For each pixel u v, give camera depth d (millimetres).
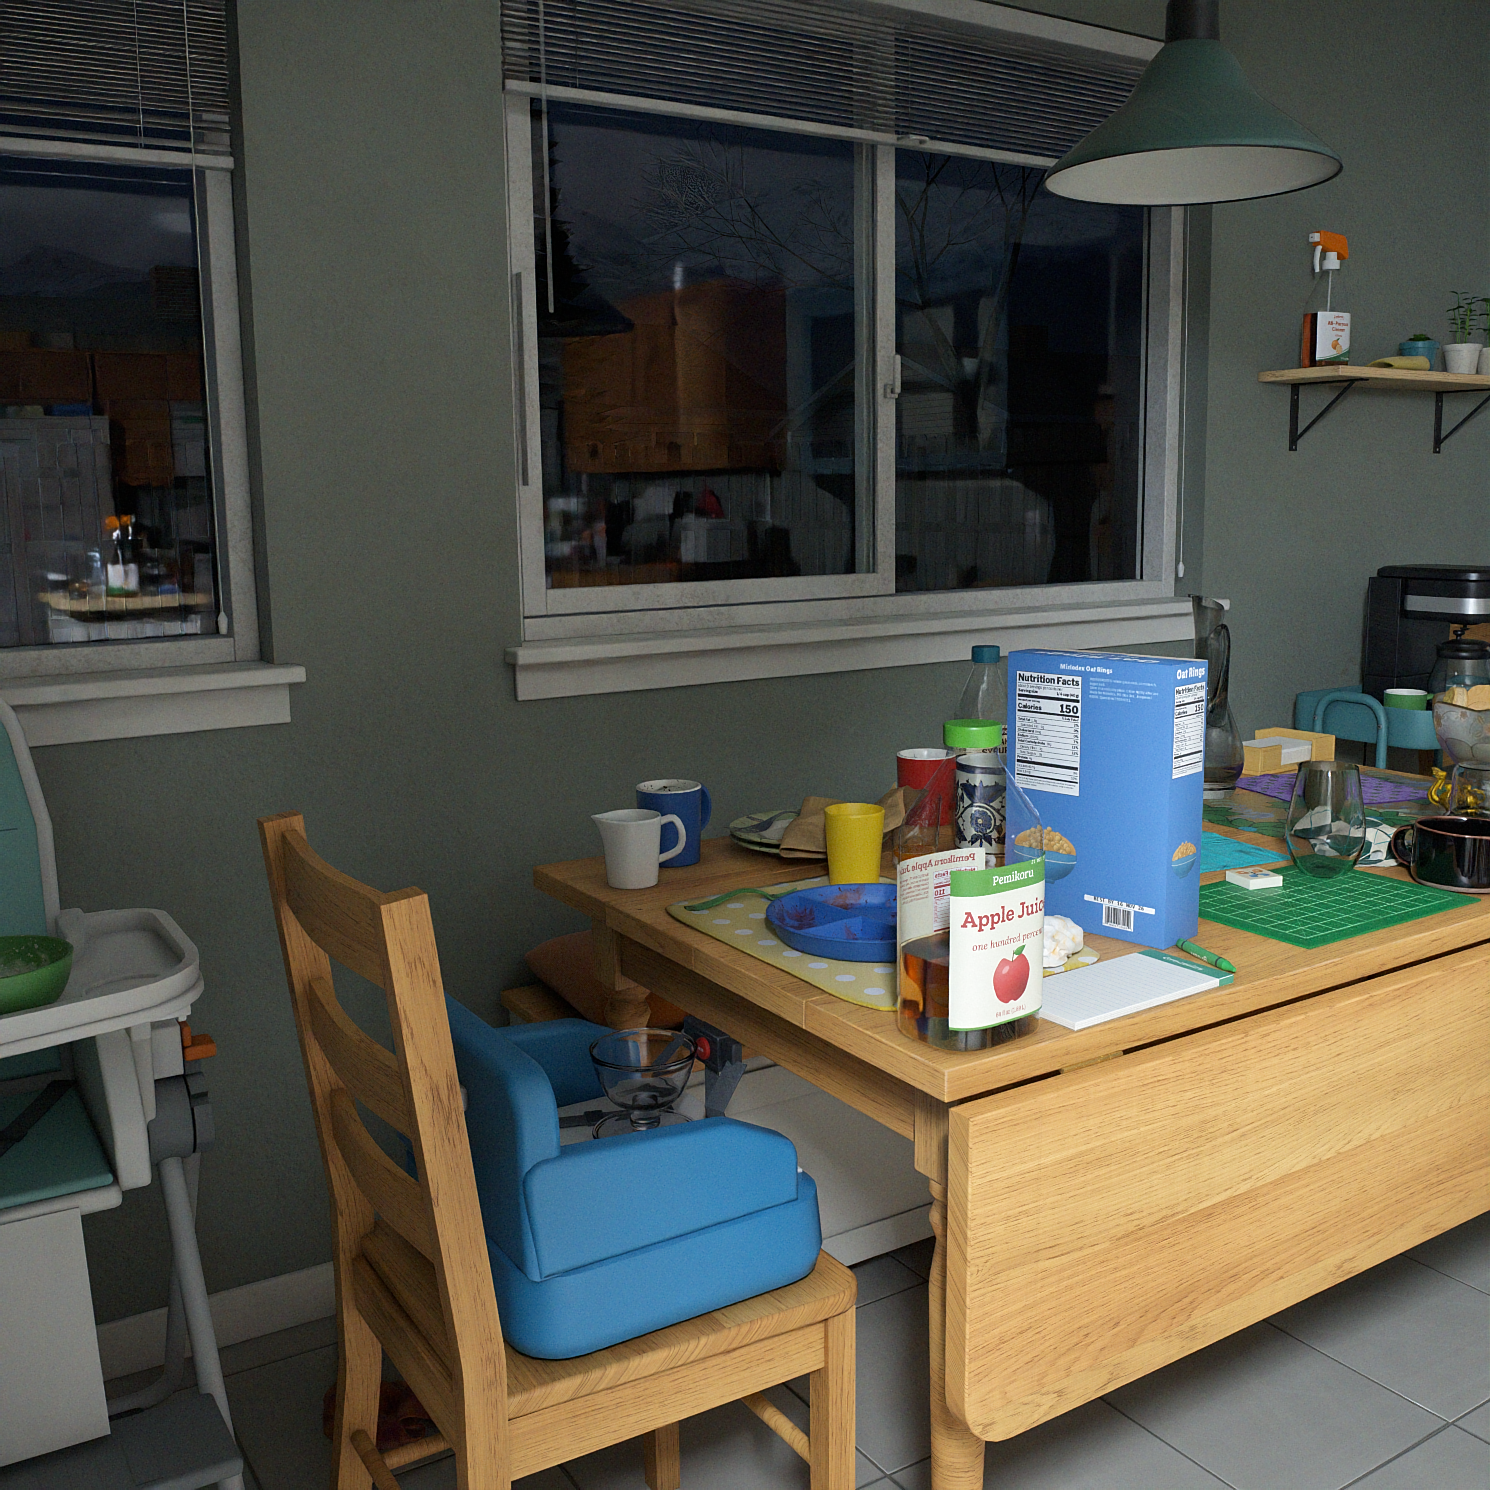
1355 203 3105
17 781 1598
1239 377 2979
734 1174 1346
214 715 1980
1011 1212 1183
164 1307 2054
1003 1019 1202
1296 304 3044
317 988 1427
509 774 2236
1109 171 1847
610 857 1717
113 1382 2013
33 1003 1206
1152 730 1438
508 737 2227
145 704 1930
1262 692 3144
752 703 2453
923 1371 2027
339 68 1964
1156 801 1445
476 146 2079
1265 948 1459
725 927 1550
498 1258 1301
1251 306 2972
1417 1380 1974
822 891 1602
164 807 1972
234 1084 2072
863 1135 2167
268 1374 2034
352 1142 1382
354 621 2078
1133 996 1304
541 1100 1247
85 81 1826
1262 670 3135
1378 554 3299
